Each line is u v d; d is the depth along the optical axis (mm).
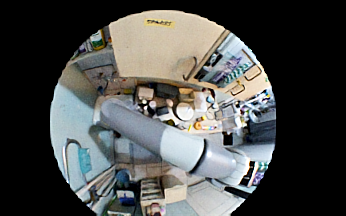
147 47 164
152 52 183
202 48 159
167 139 138
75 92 400
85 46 184
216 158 115
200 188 1290
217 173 116
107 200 627
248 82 248
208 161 110
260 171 538
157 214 572
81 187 320
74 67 292
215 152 120
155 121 170
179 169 1533
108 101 200
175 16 71
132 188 1206
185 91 870
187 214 597
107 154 1051
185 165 124
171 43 154
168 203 898
